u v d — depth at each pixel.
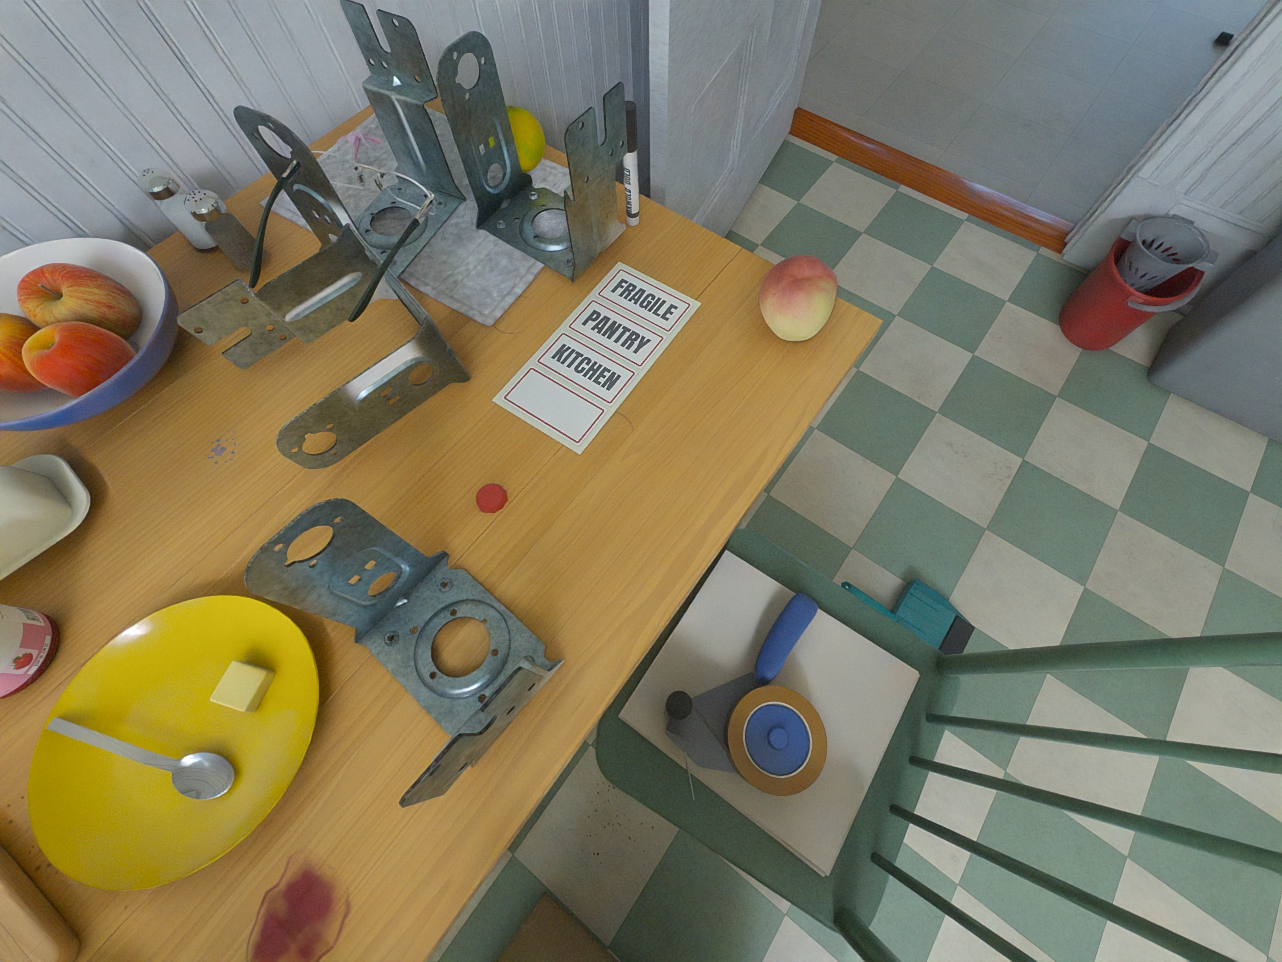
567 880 1.029
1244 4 2.164
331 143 0.743
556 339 0.608
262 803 0.415
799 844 0.652
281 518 0.525
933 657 0.758
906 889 1.023
